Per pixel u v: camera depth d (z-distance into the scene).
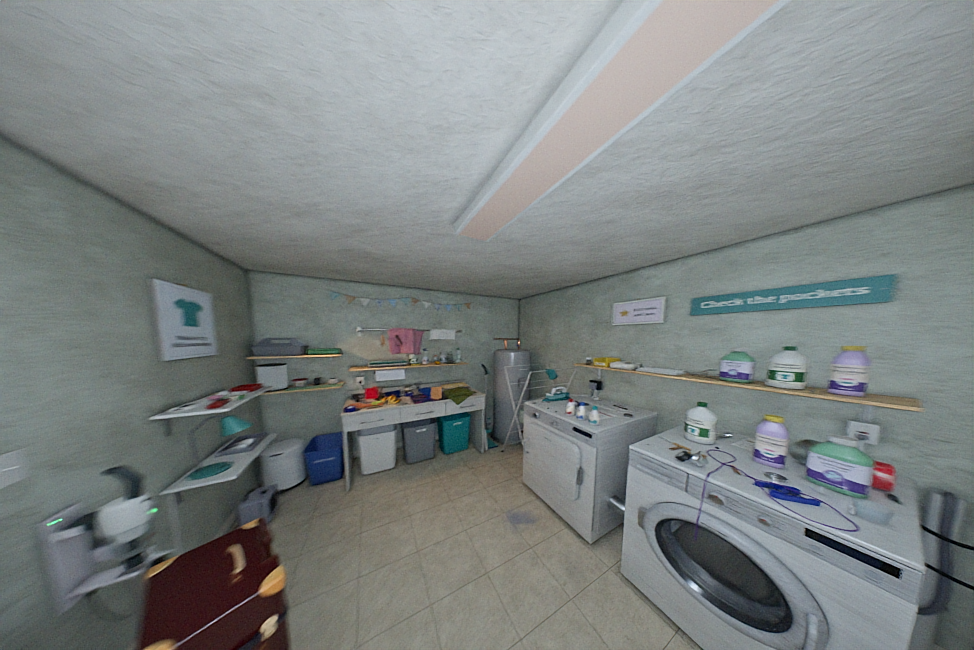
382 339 2.181
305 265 1.727
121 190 0.848
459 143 0.638
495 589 1.127
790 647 0.677
